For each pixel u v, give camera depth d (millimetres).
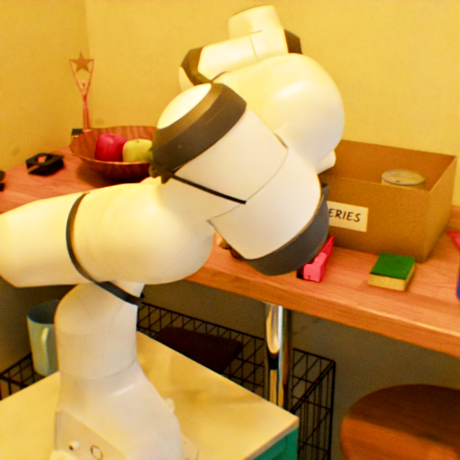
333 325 1897
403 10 1557
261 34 1177
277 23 1230
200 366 1421
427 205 1357
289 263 852
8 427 1273
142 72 1907
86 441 1166
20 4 1744
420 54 1570
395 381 1868
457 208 1622
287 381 1450
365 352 1880
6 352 1935
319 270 1328
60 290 2058
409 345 1815
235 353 1894
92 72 1838
